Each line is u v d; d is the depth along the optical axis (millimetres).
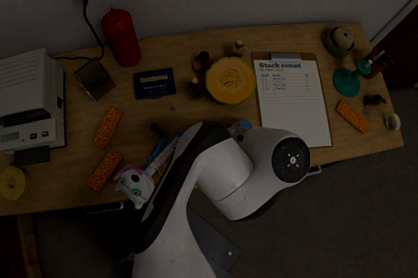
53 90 710
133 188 664
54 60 730
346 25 971
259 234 1602
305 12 909
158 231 314
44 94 647
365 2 876
